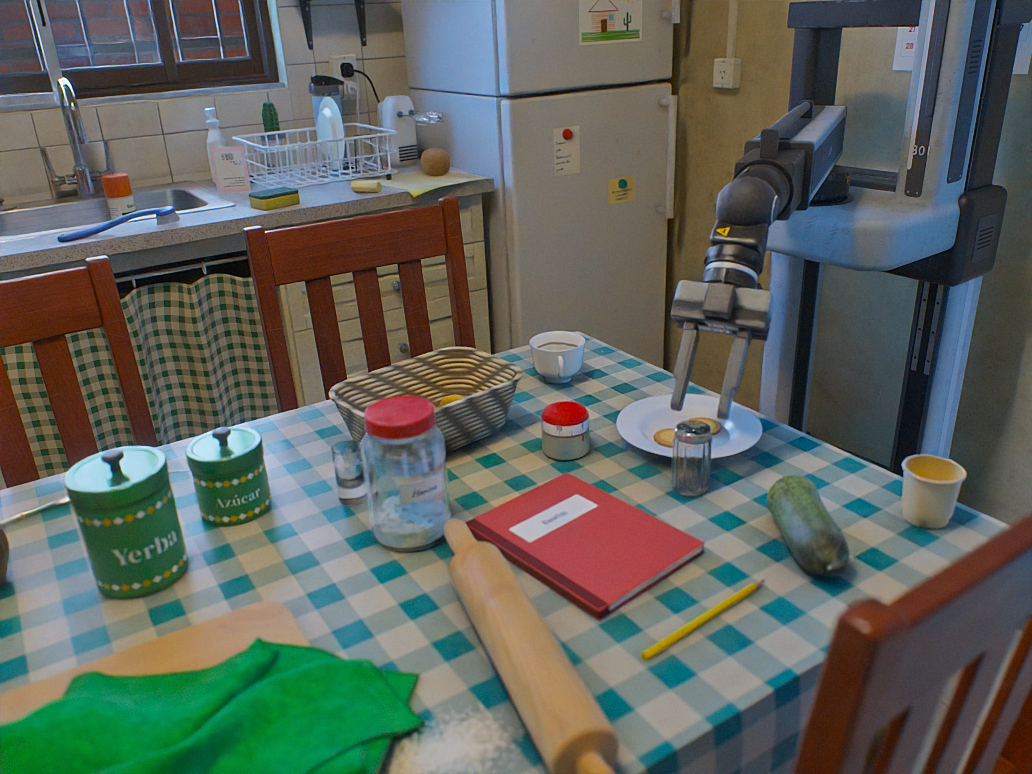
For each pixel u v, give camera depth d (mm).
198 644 770
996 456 1943
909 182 1479
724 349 2606
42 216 2142
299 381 2178
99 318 1249
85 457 1282
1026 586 550
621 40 2256
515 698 675
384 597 849
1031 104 1691
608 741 621
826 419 2337
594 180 2358
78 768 598
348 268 1458
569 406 1092
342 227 1437
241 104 2412
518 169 2213
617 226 2456
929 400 1690
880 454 2214
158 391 2023
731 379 977
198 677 726
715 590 836
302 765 625
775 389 2002
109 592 863
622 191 2423
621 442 1128
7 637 819
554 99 2204
